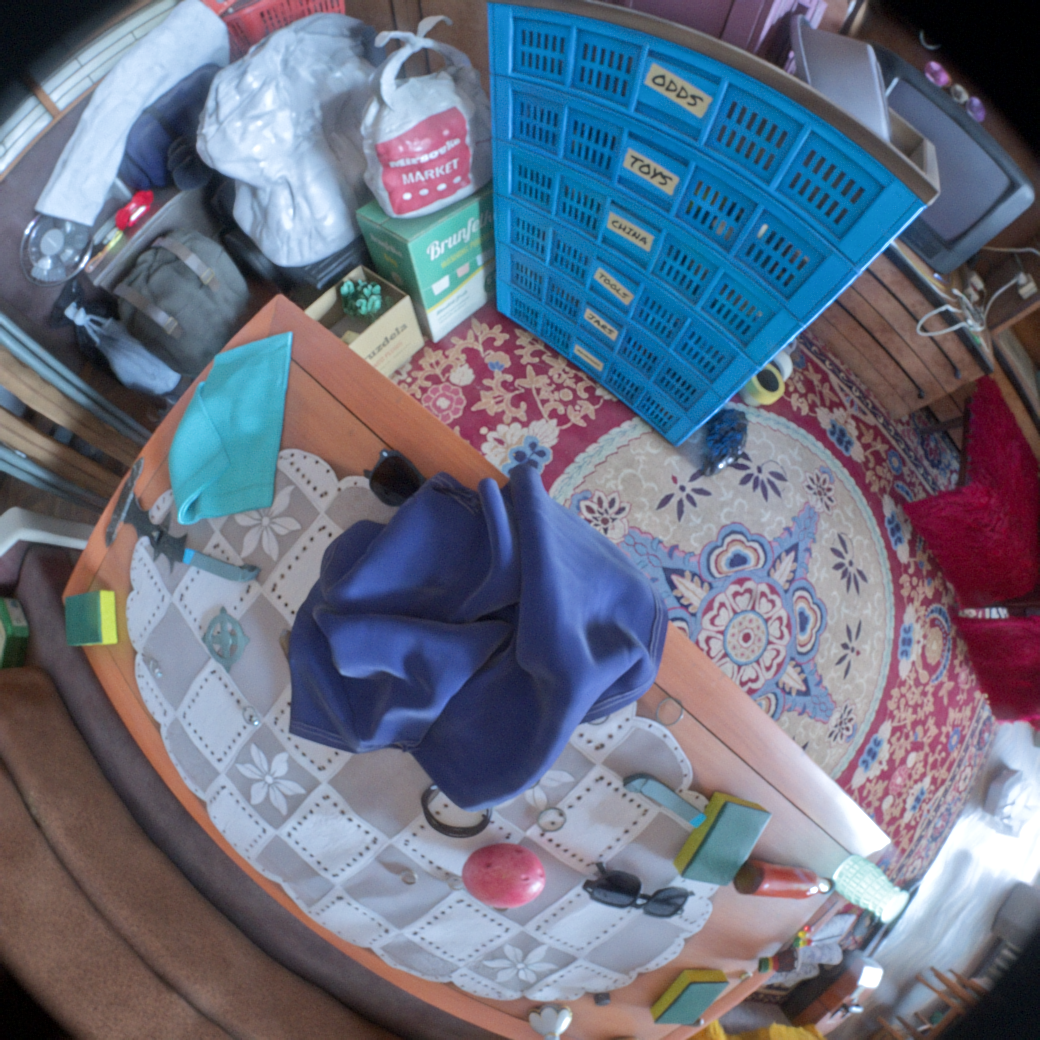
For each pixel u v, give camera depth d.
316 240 0.677
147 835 0.430
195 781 0.340
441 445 0.392
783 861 0.325
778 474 0.912
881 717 0.814
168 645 0.359
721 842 0.303
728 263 0.418
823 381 0.956
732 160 0.286
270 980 0.331
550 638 0.291
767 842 0.331
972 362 0.555
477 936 0.316
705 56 0.178
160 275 0.576
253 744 0.346
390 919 0.320
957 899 0.634
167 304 0.626
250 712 0.352
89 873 0.245
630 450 0.917
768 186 0.281
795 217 0.288
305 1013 0.304
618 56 0.233
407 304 0.782
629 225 0.479
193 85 0.368
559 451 0.916
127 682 0.356
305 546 0.379
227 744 0.345
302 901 0.319
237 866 0.443
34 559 0.514
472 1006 0.296
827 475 0.913
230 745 0.345
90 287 0.706
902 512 0.901
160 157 0.478
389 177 0.492
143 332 0.629
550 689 0.303
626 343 0.744
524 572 0.309
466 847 0.335
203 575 0.372
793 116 0.185
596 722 0.353
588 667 0.288
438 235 0.648
